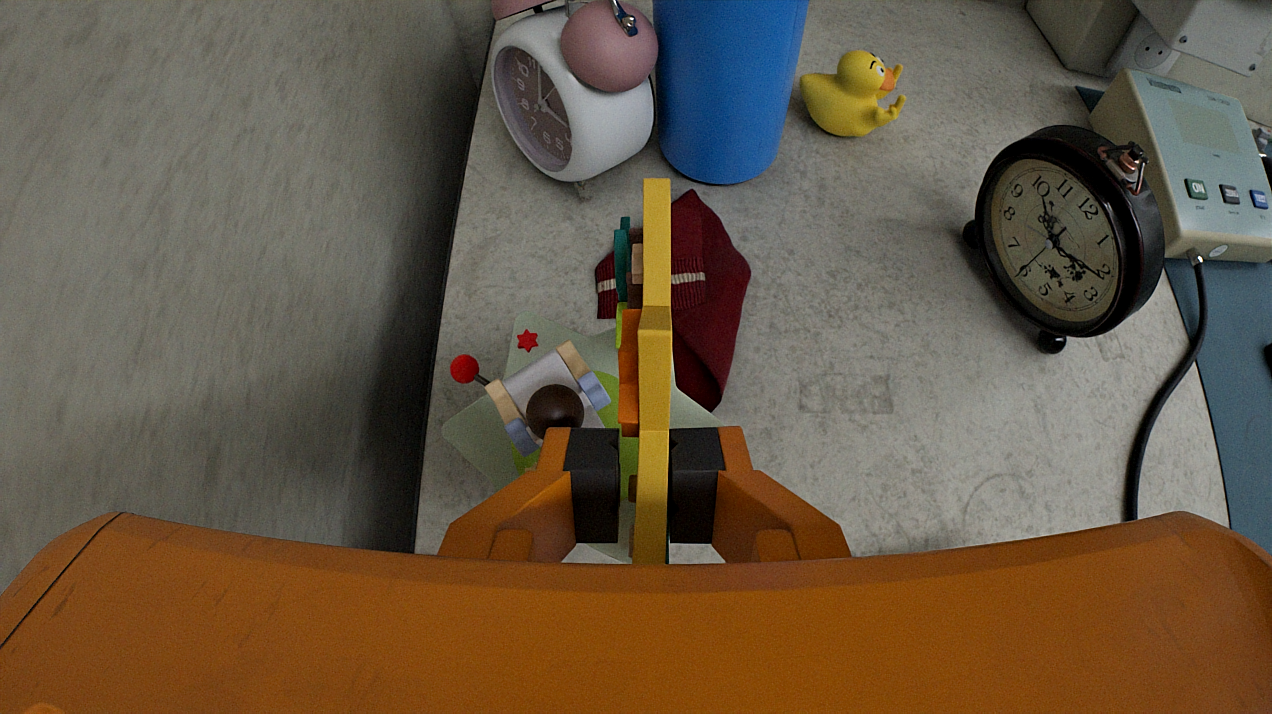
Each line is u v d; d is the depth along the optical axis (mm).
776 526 85
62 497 147
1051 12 397
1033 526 269
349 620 60
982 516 278
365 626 59
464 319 369
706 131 333
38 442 139
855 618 56
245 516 251
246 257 258
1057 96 390
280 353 288
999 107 390
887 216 360
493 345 359
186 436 214
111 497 170
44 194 139
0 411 124
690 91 310
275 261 283
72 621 55
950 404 306
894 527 285
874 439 305
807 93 370
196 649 54
